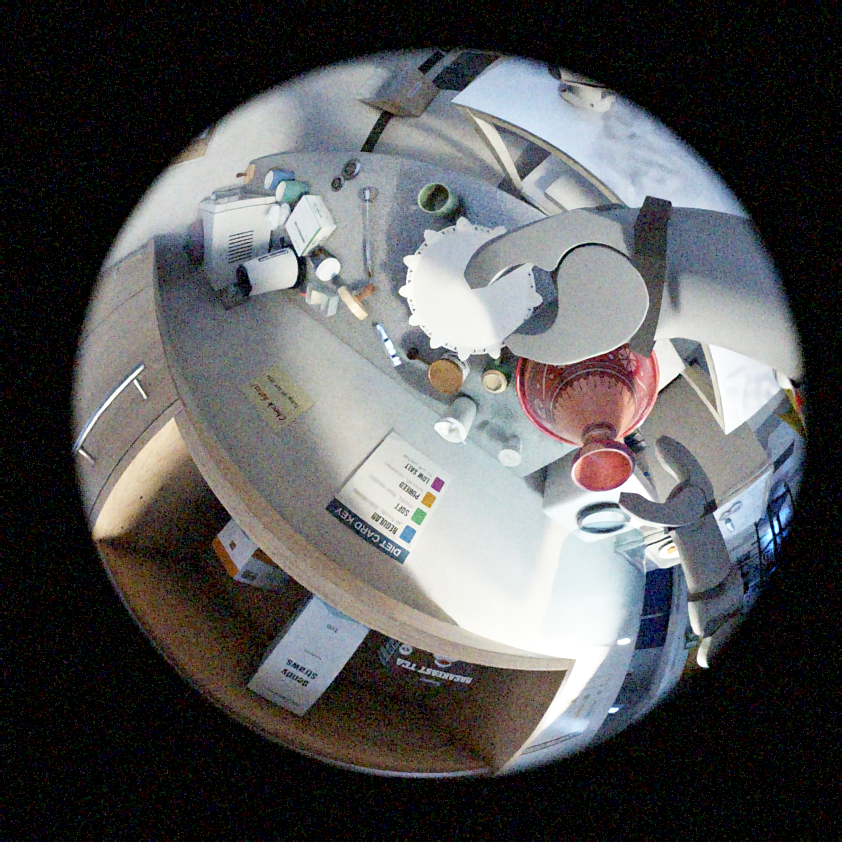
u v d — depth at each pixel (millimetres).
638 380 246
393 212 367
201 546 199
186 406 138
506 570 500
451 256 348
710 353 208
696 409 559
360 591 175
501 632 377
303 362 587
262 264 430
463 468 641
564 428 310
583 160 140
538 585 502
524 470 678
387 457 550
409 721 100
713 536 77
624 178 124
